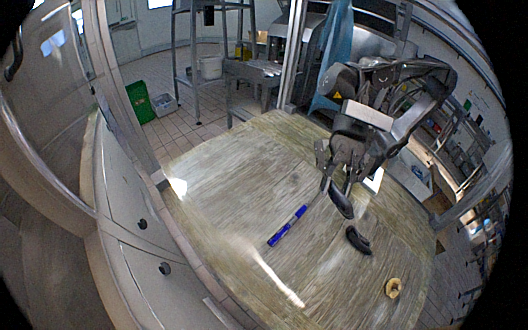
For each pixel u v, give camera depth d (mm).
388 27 535
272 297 228
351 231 299
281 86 561
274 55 1245
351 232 274
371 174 397
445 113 1586
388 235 290
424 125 2436
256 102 1468
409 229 290
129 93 1352
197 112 1601
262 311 210
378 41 760
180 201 352
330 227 319
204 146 475
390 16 399
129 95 1368
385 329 126
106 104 2325
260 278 253
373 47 837
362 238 286
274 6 3812
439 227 247
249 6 1073
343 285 230
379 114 177
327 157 466
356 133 229
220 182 392
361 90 182
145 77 3227
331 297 217
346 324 169
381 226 309
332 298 215
